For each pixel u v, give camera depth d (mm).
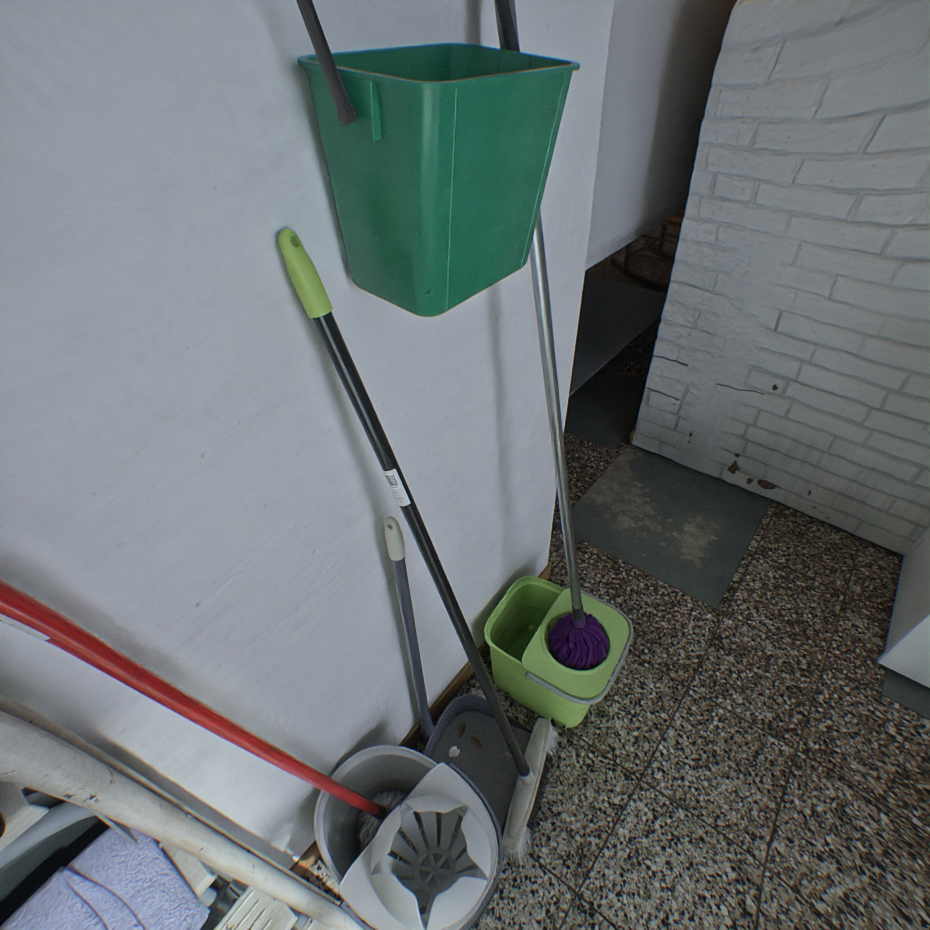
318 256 566
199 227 456
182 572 589
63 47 357
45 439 423
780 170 1431
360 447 744
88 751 459
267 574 700
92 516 482
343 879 917
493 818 990
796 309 1606
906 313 1431
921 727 1378
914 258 1364
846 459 1754
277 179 495
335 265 588
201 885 543
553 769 1330
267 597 719
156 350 470
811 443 1800
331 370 646
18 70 348
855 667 1498
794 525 1921
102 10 365
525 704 1432
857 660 1514
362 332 660
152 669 606
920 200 1312
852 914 1125
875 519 1791
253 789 877
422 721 1263
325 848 977
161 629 596
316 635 846
